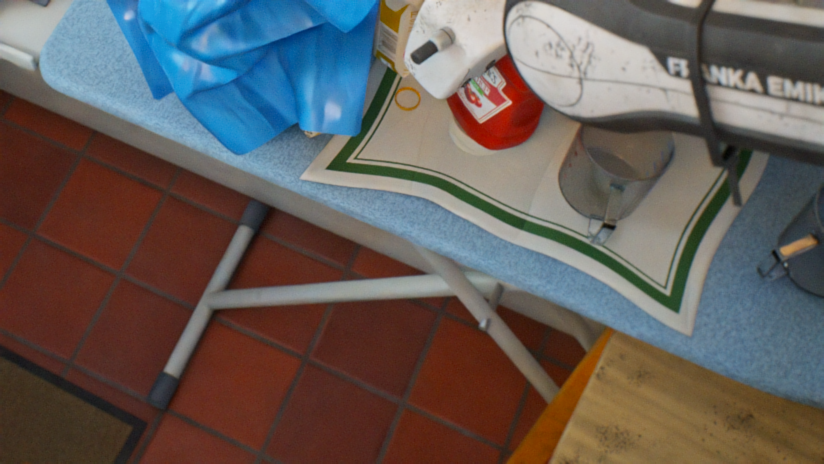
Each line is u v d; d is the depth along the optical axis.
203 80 0.889
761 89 0.489
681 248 0.934
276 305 1.683
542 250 0.930
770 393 0.893
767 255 0.933
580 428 0.976
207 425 1.745
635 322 0.906
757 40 0.485
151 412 1.754
